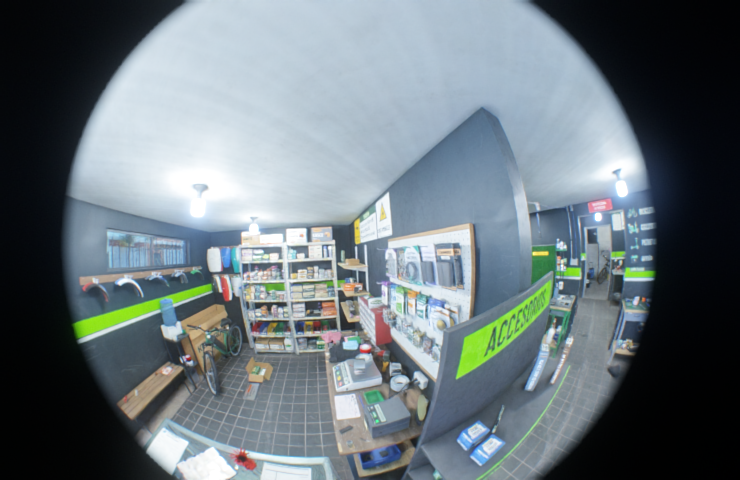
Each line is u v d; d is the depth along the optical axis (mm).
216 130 423
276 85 325
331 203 1753
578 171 447
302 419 1125
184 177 640
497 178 422
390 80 354
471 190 552
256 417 980
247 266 2821
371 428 491
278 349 2502
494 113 395
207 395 981
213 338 1524
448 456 163
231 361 1934
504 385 331
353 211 2188
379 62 286
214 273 2628
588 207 847
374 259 1844
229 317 2641
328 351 1462
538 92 181
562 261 1423
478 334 281
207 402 867
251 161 738
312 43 205
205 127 377
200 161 571
